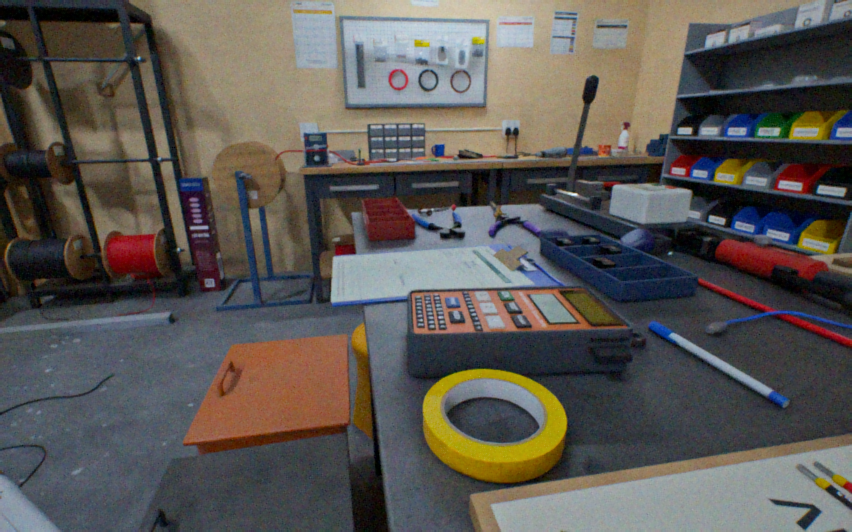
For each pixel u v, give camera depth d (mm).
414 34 3005
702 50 2427
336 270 688
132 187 3039
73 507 1307
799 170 2081
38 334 2384
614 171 2837
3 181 2645
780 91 2211
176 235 3197
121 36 2740
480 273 658
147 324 2497
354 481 1387
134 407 1774
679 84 2612
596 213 918
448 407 345
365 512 1275
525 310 431
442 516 255
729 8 2591
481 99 3230
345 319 2557
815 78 1946
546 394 337
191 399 1821
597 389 375
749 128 2195
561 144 3487
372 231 864
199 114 2961
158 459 1492
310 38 2927
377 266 702
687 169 2610
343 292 595
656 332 465
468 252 767
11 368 2081
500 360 389
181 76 2869
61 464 1476
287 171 3185
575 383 384
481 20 3048
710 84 2647
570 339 384
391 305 558
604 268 621
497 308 437
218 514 661
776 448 283
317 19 2897
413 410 351
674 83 3055
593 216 927
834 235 2018
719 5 2657
